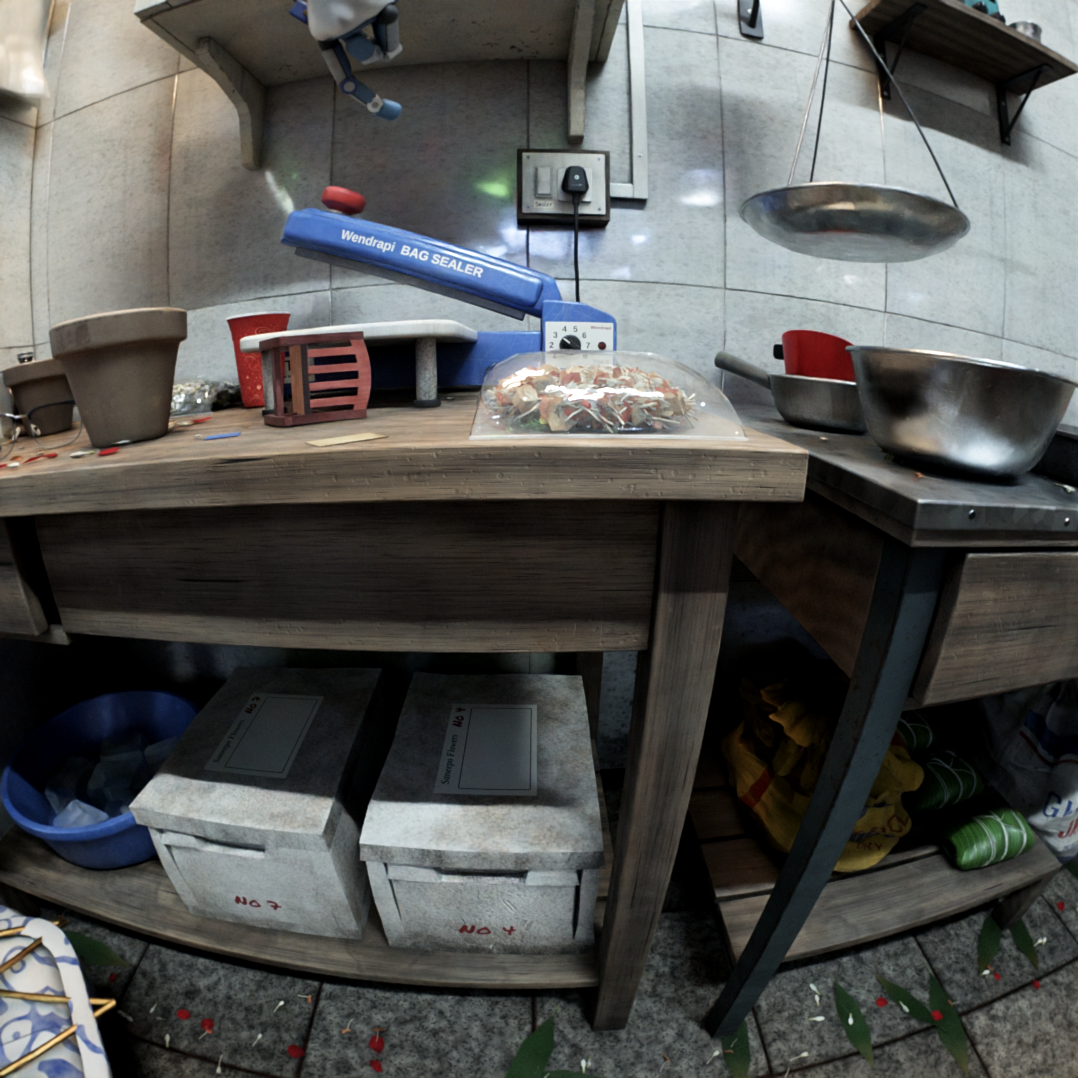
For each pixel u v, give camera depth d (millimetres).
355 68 616
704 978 611
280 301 755
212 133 647
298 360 360
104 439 332
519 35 559
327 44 341
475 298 643
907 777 570
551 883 495
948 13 453
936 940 586
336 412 378
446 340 535
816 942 507
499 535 323
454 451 267
